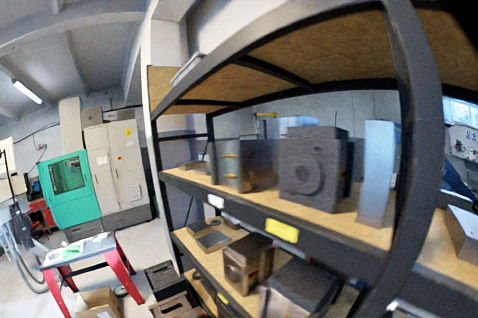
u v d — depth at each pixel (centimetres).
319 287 41.1
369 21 9.6
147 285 149.3
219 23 86.1
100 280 151.5
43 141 244.4
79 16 56.1
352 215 28.9
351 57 25.2
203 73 41.3
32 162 238.1
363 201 24.1
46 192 180.2
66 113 190.9
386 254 16.1
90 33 104.3
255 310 61.5
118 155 234.2
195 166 106.0
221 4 74.4
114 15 77.1
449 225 11.9
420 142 8.8
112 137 221.4
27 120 201.2
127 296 133.7
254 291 71.8
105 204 240.0
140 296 125.3
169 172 106.9
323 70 38.7
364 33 13.7
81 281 145.9
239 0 61.8
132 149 244.0
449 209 13.0
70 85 208.3
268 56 35.4
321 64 34.8
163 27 90.9
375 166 20.6
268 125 67.1
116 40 143.8
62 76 164.3
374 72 27.7
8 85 81.6
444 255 9.1
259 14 58.9
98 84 262.0
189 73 47.7
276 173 71.3
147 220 298.0
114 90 309.0
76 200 210.2
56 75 150.9
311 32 20.4
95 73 212.2
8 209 94.3
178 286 104.9
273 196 44.9
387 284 14.7
